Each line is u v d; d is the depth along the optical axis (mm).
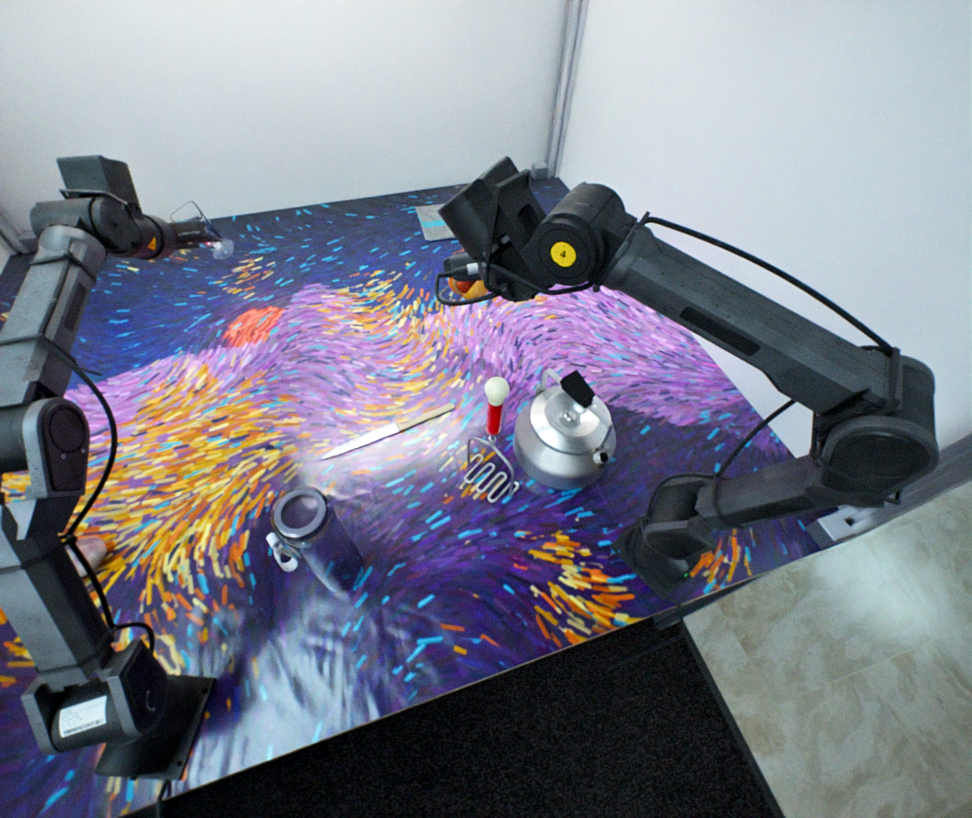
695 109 820
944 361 549
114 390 841
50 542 385
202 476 739
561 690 1256
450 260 514
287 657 586
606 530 700
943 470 550
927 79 503
